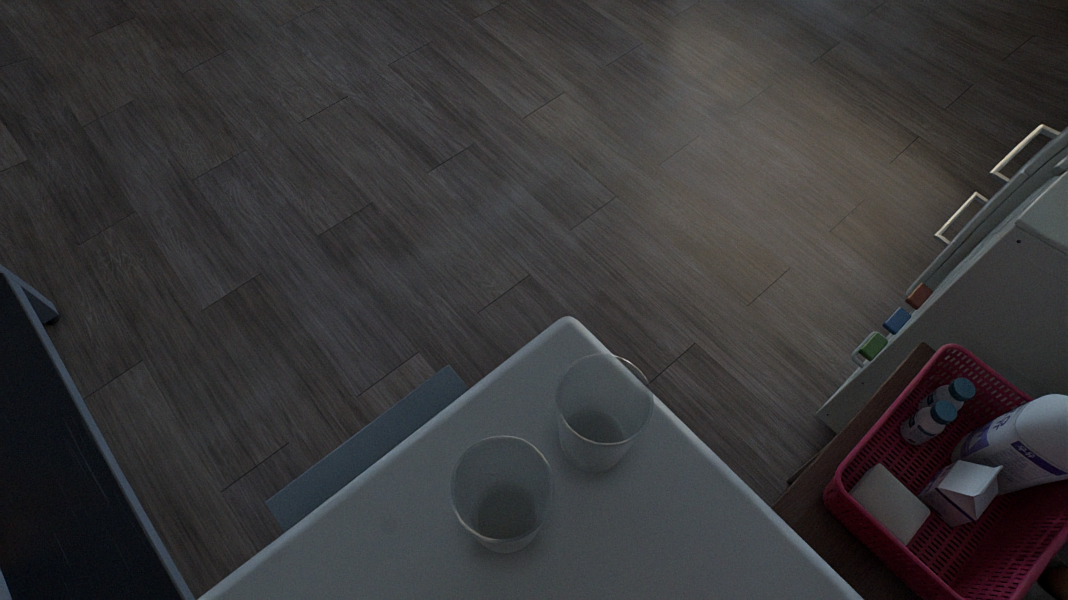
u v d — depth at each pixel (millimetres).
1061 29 2304
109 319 1710
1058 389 987
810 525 863
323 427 1557
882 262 1796
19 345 1409
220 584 511
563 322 632
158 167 1986
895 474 894
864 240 1835
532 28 2314
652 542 525
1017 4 2388
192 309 1725
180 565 1391
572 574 513
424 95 2140
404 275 1779
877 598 814
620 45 2266
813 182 1945
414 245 1831
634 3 2388
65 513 1222
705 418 1566
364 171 1972
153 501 1463
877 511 834
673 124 2069
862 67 2215
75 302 1737
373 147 2022
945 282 1268
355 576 512
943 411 845
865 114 2096
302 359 1650
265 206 1904
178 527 1433
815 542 852
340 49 2261
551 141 2034
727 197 1916
